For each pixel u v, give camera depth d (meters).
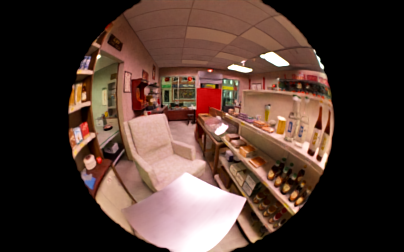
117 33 0.618
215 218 0.271
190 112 5.245
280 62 2.390
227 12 0.875
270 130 0.586
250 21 0.972
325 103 0.192
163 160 1.194
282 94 0.640
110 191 0.432
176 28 1.465
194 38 1.993
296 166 0.452
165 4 0.587
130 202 0.687
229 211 0.302
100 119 1.855
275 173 0.464
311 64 1.084
